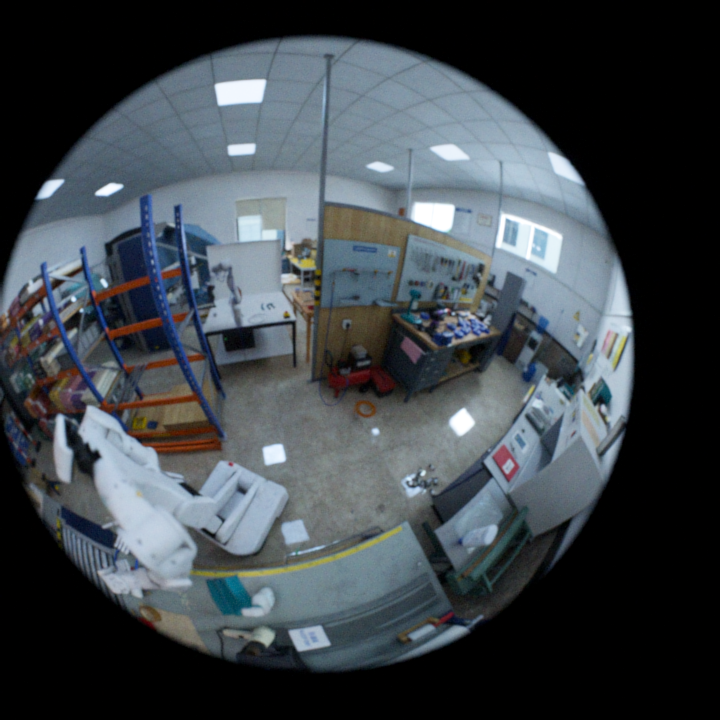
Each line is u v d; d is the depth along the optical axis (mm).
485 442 1525
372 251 1561
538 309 2161
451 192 3318
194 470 1313
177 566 151
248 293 2757
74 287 2017
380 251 1580
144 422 1383
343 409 2024
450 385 2335
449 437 1664
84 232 1933
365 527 1042
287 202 4958
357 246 1497
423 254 1709
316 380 2359
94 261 2863
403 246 1621
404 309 2097
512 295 1746
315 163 3649
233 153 2507
